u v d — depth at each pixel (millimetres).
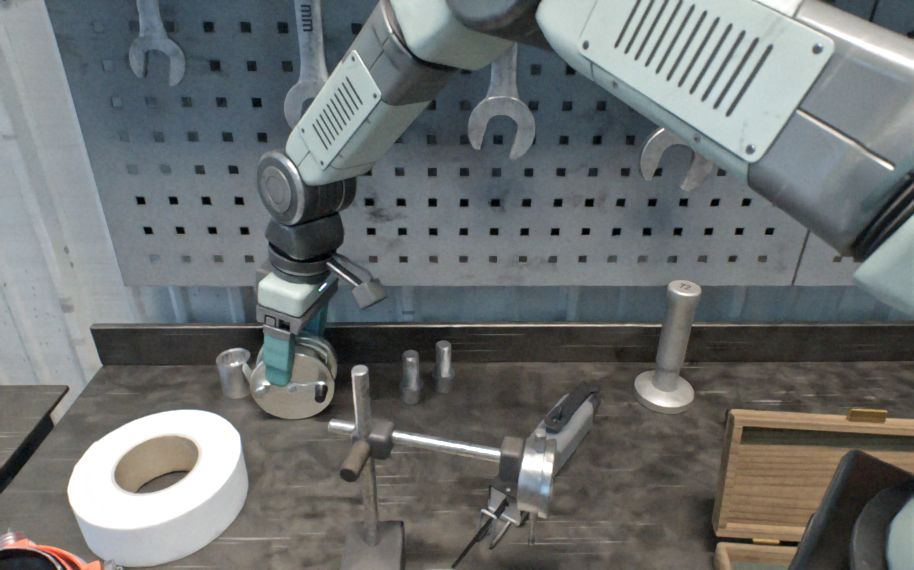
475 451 475
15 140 730
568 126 699
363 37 471
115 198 724
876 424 546
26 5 678
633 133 706
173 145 696
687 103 286
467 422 750
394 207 739
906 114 222
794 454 568
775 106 258
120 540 555
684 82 286
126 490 631
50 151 756
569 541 608
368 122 499
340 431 497
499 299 877
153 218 737
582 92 682
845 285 811
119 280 843
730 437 559
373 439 476
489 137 702
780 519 586
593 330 834
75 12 627
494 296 874
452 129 697
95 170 707
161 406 768
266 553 591
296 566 580
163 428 656
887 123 227
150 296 857
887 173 225
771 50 257
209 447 634
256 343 827
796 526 586
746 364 862
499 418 757
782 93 255
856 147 237
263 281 640
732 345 852
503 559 589
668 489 667
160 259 763
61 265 814
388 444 481
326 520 625
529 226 757
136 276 774
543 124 697
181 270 771
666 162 723
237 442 641
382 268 779
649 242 773
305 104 679
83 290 849
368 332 824
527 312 889
